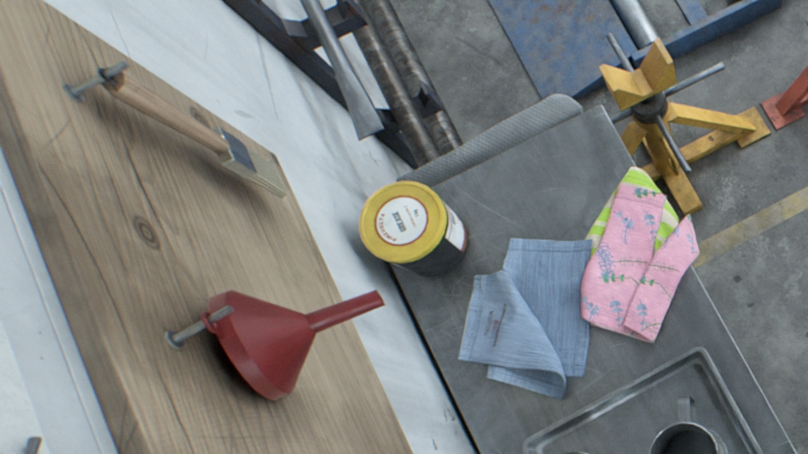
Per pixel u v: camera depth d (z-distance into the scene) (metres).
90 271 0.488
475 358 1.062
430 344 1.070
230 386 0.566
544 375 1.059
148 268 0.546
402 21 2.116
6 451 0.366
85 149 0.548
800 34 2.129
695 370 1.066
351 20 1.168
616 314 1.068
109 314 0.484
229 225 0.690
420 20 2.118
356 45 1.689
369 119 1.095
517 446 1.043
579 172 1.127
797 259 1.993
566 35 2.068
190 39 0.866
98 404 0.463
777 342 1.946
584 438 1.044
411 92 1.692
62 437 0.426
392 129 1.442
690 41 2.065
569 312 1.077
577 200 1.118
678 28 2.126
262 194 0.789
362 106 1.104
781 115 2.067
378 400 0.797
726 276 1.980
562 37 2.070
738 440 1.047
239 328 0.553
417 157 1.368
